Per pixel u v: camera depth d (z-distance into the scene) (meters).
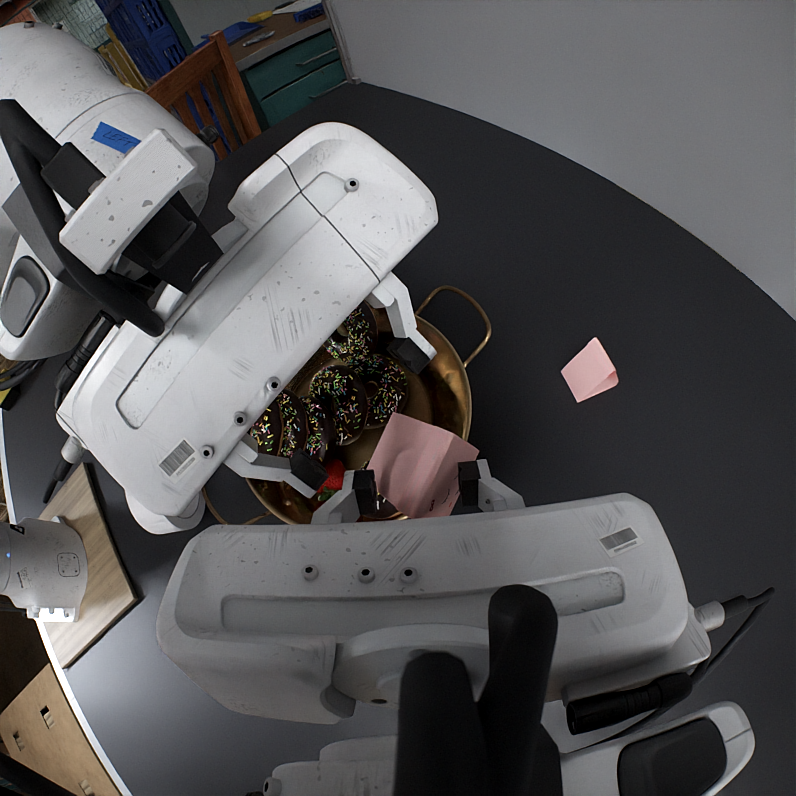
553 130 0.584
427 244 0.583
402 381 0.476
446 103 0.729
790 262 0.368
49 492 0.155
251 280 0.161
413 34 0.608
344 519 0.189
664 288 0.481
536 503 0.418
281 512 0.420
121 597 0.453
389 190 0.170
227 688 0.106
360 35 0.706
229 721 0.375
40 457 0.603
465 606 0.123
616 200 0.555
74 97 0.099
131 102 0.114
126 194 0.072
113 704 0.398
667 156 0.442
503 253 0.551
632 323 0.472
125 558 0.486
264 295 0.162
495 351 0.495
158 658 0.421
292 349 0.169
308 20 1.000
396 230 0.174
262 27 1.101
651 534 0.131
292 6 1.198
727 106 0.300
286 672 0.096
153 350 0.151
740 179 0.362
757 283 0.447
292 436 0.414
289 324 0.167
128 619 0.449
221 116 0.919
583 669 0.096
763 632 0.290
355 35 0.716
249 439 0.189
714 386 0.417
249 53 0.941
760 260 0.417
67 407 0.151
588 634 0.102
